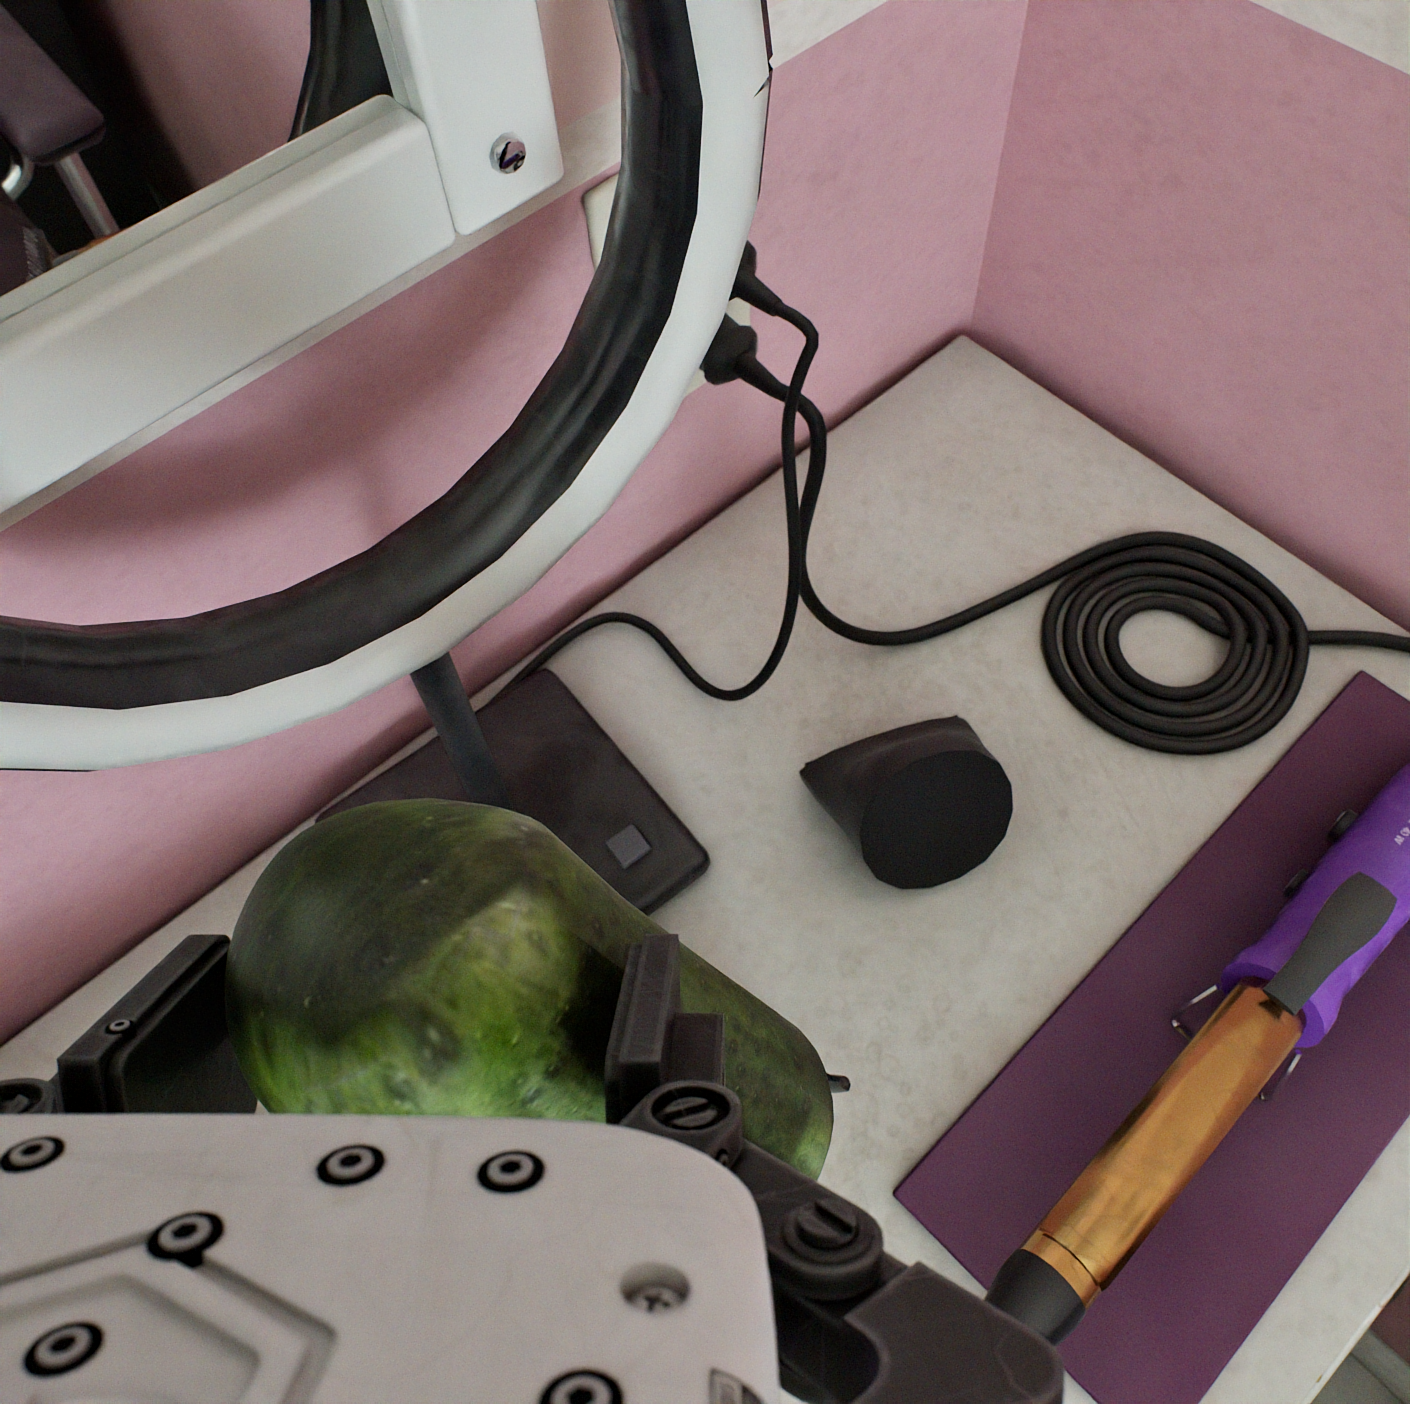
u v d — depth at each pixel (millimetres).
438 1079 161
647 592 566
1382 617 540
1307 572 554
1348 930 405
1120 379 601
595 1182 107
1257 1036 400
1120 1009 454
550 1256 97
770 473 615
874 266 559
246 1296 94
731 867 494
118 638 297
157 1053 163
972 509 582
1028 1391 111
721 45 264
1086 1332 401
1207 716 519
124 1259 97
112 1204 104
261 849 522
